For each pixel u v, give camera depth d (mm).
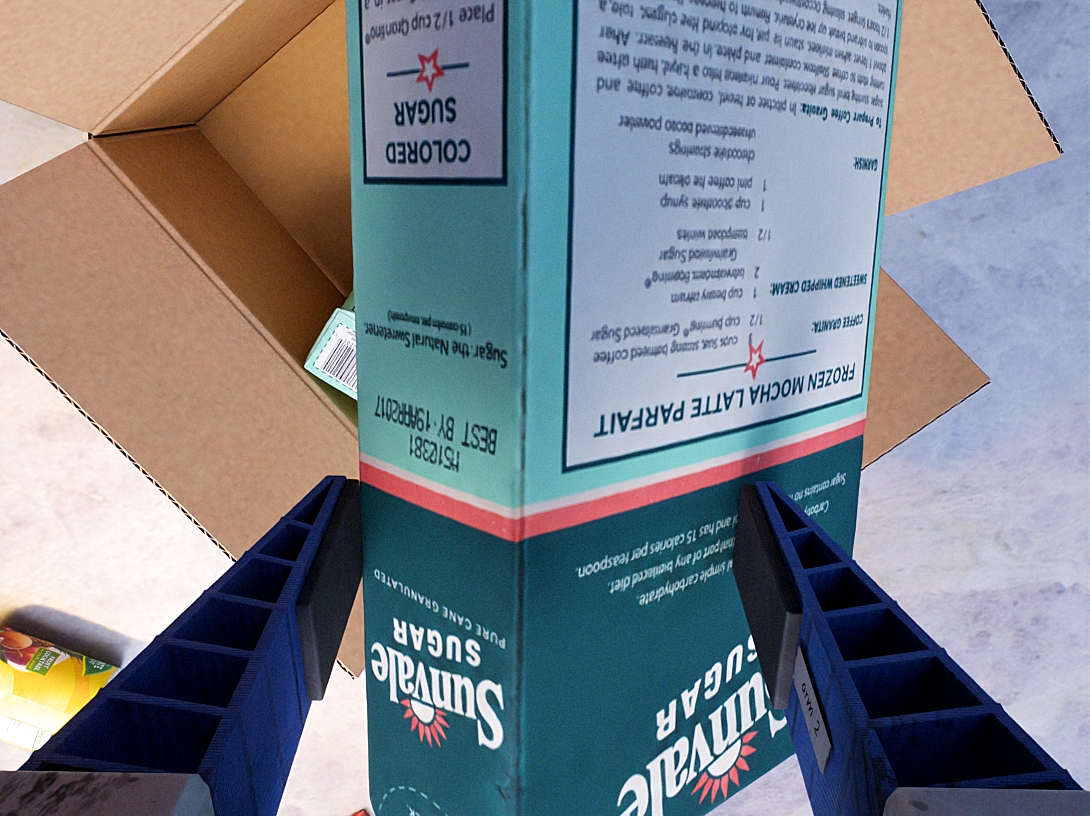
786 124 136
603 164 115
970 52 385
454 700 133
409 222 124
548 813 132
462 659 130
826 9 138
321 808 810
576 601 127
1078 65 634
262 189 628
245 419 457
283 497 457
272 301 524
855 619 114
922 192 443
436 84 115
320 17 595
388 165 125
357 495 145
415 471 132
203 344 455
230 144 618
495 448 118
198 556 725
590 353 120
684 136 122
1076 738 823
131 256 444
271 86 607
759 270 139
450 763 135
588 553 127
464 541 126
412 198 122
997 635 783
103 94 433
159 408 426
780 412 151
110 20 394
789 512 137
